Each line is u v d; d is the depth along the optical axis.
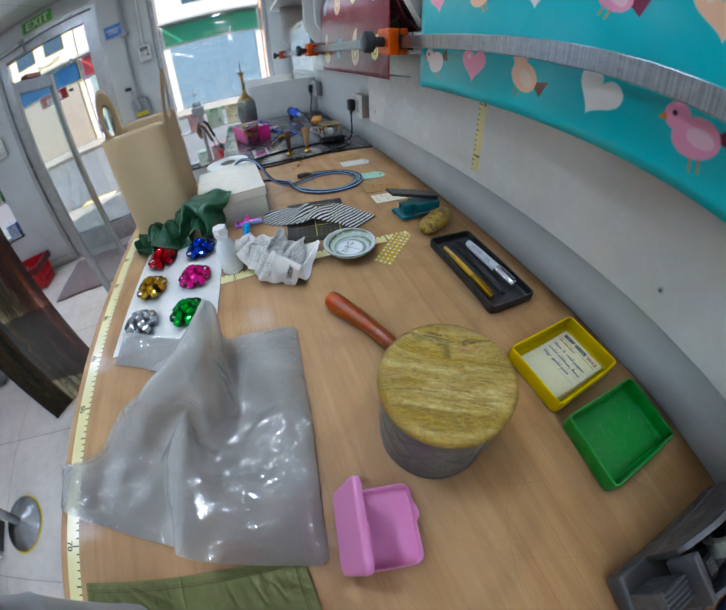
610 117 0.172
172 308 0.481
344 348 0.422
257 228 0.657
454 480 0.295
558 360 0.387
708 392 0.253
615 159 0.297
